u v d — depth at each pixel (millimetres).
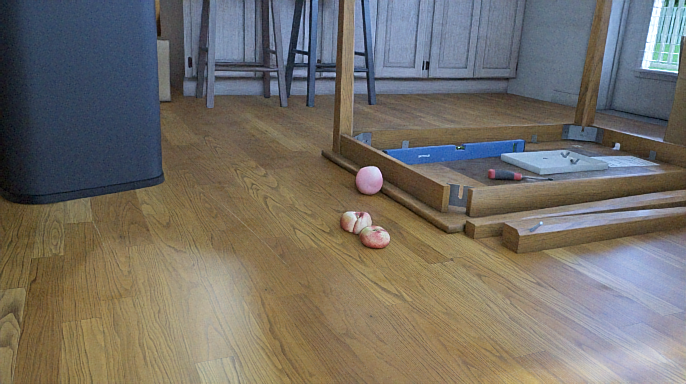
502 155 2054
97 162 1519
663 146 2158
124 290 1042
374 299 1055
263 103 3179
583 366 883
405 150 1909
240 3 3206
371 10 3517
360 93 3748
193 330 925
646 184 1678
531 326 991
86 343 876
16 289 1027
